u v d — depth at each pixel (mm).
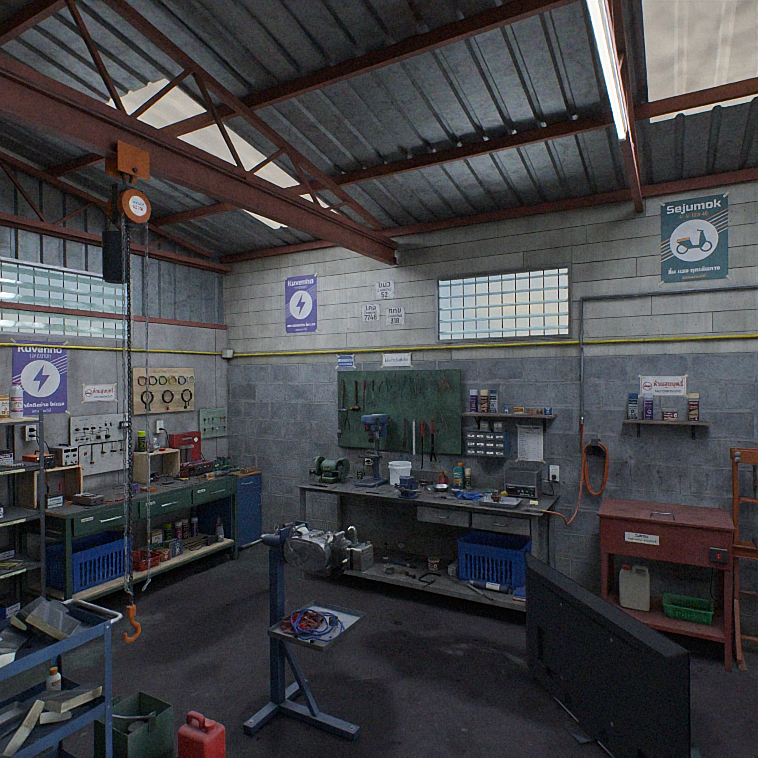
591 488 4143
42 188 4344
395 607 4151
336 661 3374
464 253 4658
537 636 3086
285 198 3509
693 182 3746
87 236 4533
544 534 4324
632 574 3642
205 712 2873
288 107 3320
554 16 2504
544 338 4325
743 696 2968
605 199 4031
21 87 2118
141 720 2704
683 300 3837
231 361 6048
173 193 4596
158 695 3031
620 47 2495
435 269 4795
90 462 4597
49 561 4101
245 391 5929
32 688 2313
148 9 2641
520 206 4389
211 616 4027
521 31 2605
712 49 2632
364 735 2677
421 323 4868
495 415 4332
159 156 2688
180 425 5478
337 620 2785
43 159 4184
